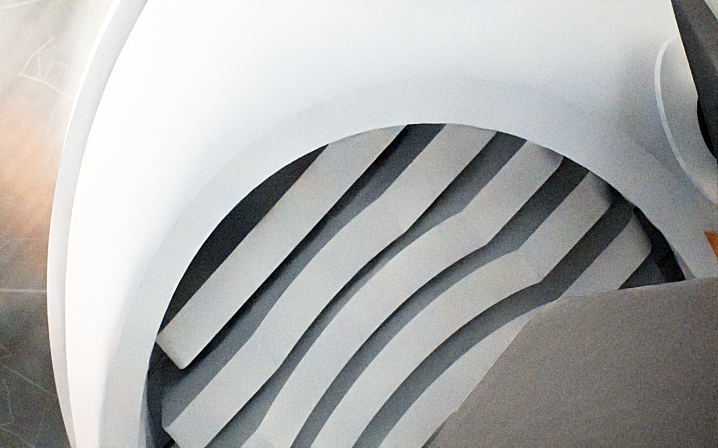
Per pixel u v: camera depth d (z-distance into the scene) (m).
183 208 0.087
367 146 0.100
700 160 0.092
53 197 0.116
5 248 0.117
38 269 0.118
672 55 0.091
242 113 0.087
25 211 0.116
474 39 0.087
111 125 0.098
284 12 0.088
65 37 0.111
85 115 0.107
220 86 0.088
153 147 0.090
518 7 0.088
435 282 0.113
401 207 0.102
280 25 0.088
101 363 0.091
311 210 0.101
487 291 0.109
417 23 0.087
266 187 0.104
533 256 0.106
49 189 0.116
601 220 0.110
